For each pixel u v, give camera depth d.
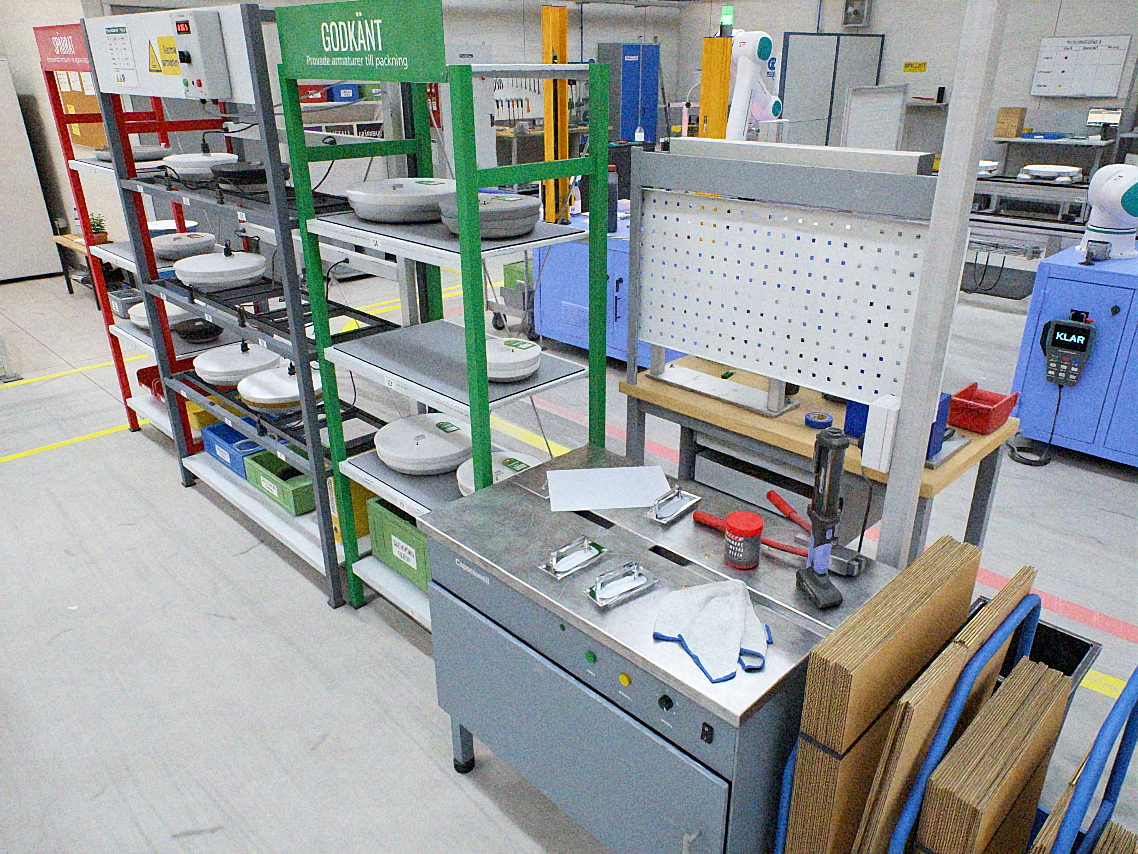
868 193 1.677
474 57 9.883
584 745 1.693
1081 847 1.502
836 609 1.593
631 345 2.267
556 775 1.806
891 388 1.790
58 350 5.442
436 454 2.483
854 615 1.428
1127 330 3.515
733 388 2.253
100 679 2.545
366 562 2.798
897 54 10.728
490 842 2.006
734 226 1.955
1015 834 1.537
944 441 1.924
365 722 2.370
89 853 1.991
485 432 2.033
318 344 2.496
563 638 1.666
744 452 2.185
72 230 7.303
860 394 1.847
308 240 2.363
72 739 2.323
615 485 2.059
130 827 2.056
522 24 10.823
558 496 2.009
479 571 1.825
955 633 1.644
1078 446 3.779
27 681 2.541
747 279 1.971
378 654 2.640
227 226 6.695
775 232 1.883
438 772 2.202
